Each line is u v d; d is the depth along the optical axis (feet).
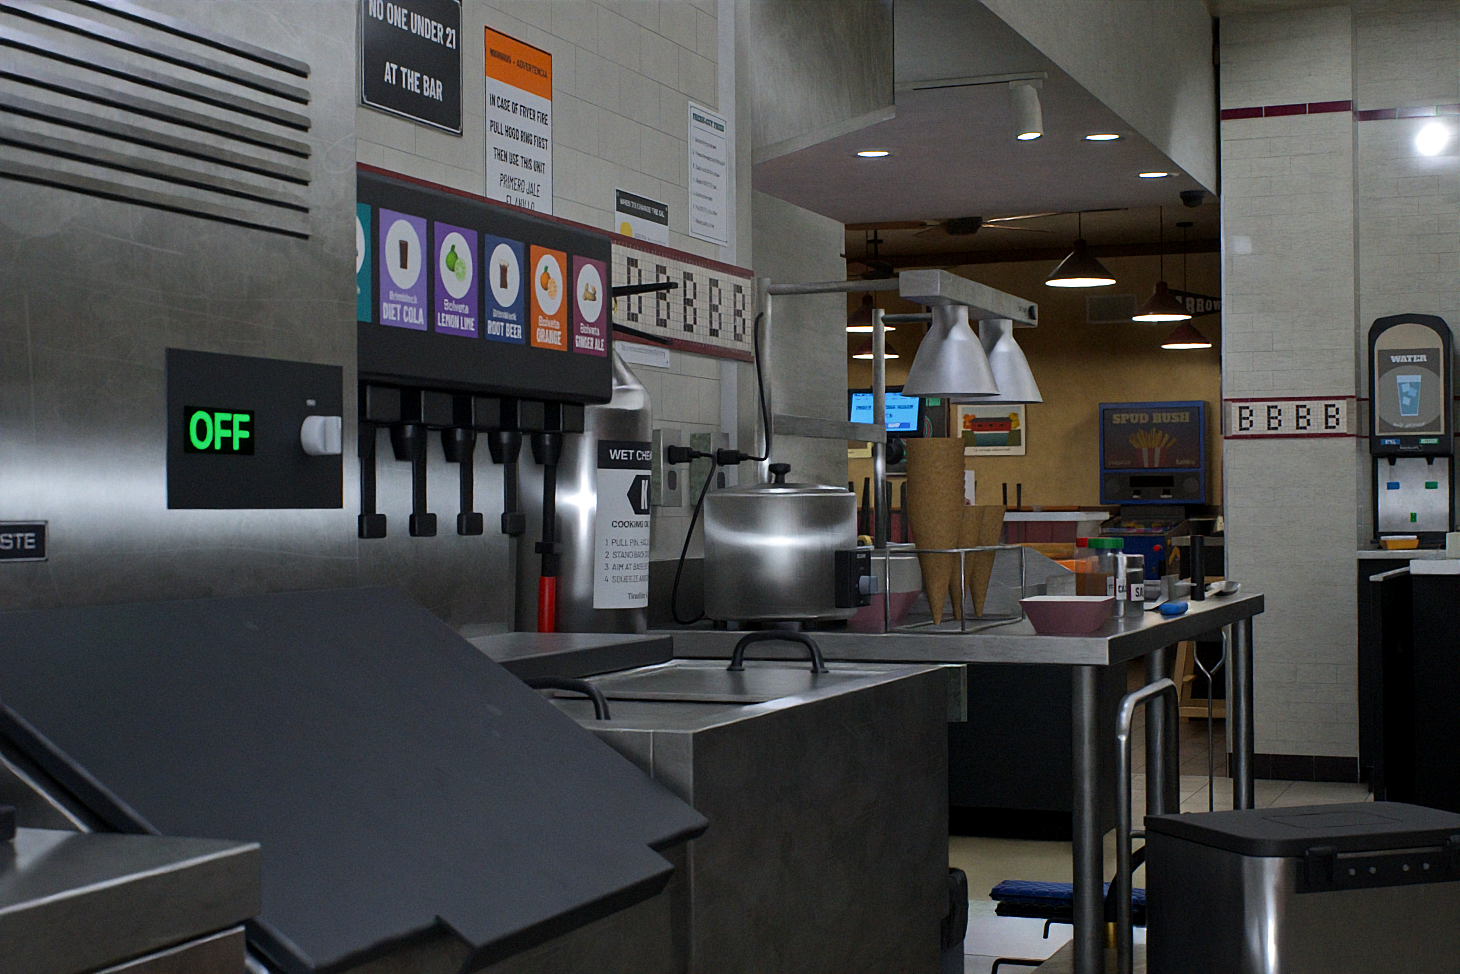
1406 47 27.624
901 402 22.582
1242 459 27.528
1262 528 27.426
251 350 5.489
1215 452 48.406
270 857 4.097
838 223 15.224
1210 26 27.629
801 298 14.484
